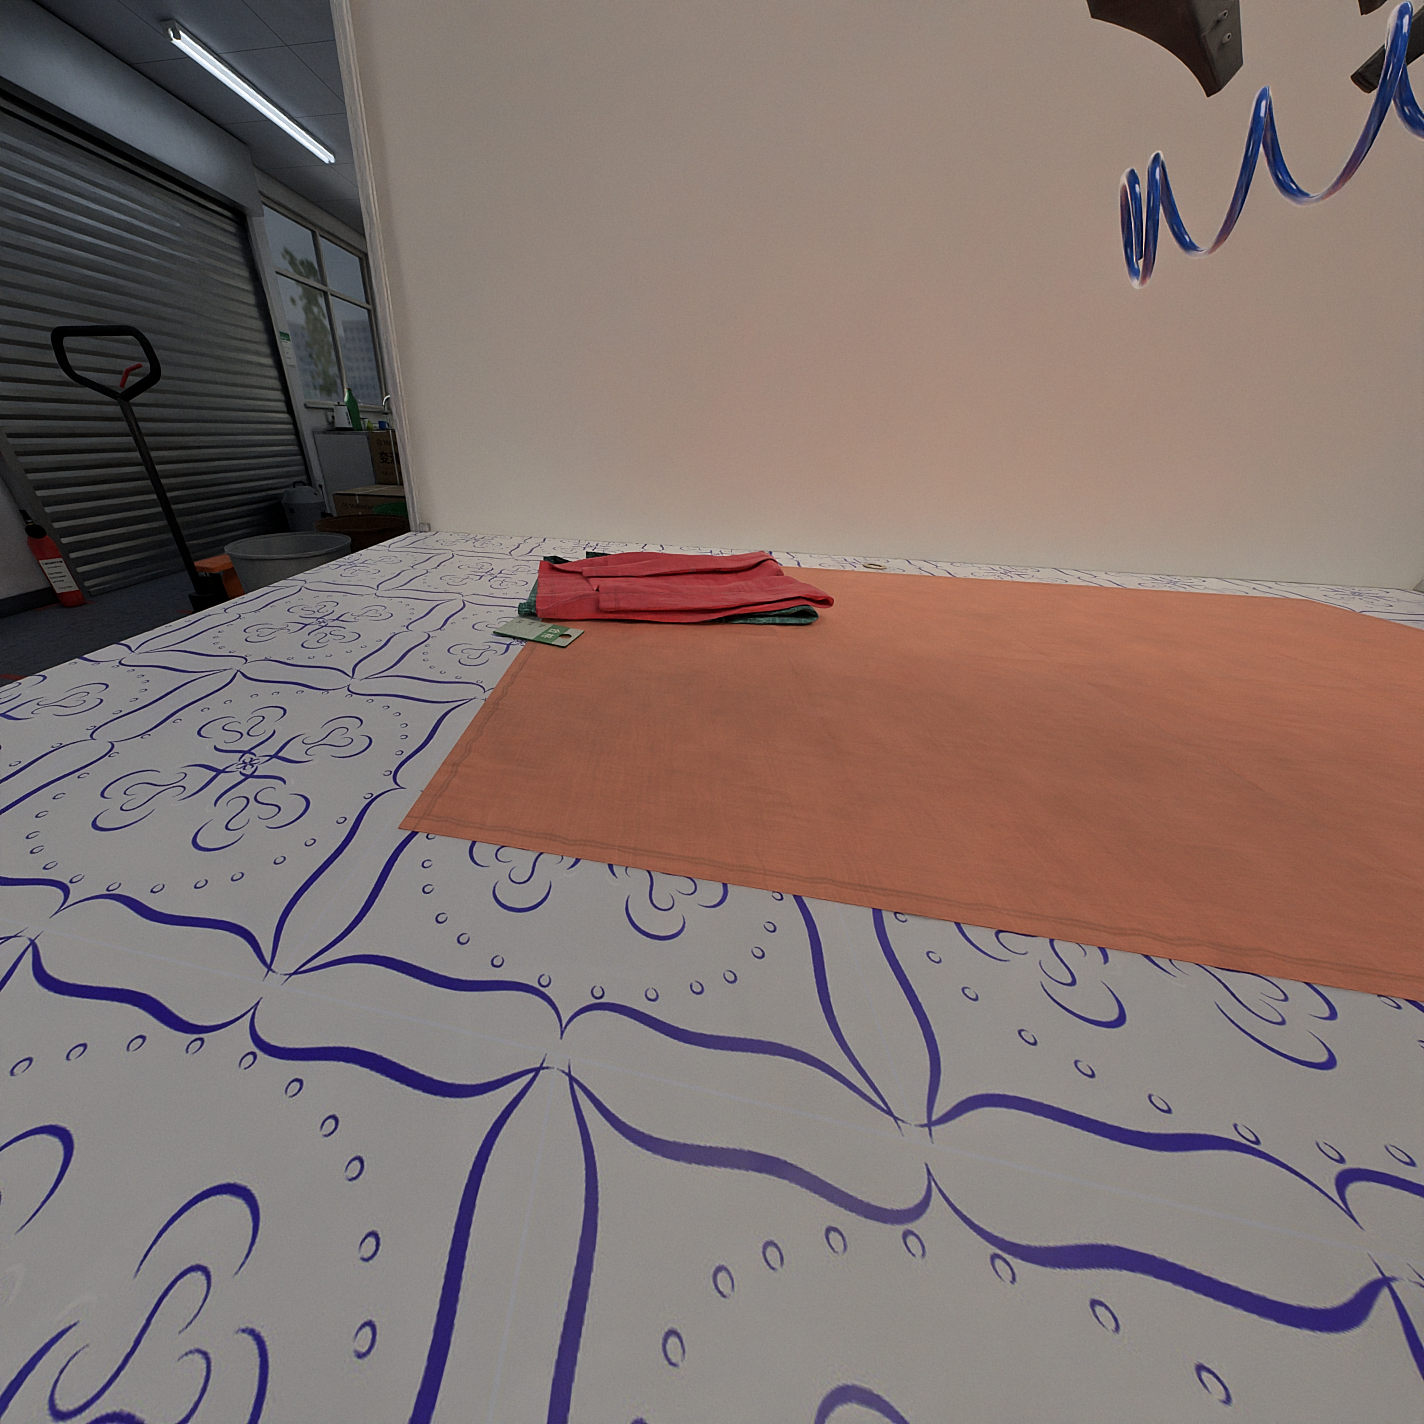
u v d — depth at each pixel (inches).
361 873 9.34
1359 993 7.65
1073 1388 4.42
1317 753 13.53
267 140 128.12
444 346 32.98
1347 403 25.88
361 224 180.52
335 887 9.05
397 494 124.19
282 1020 7.02
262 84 106.96
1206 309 25.17
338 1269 4.96
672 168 26.43
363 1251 5.07
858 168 25.07
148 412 117.95
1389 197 22.27
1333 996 7.60
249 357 144.82
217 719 14.09
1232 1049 6.91
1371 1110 6.31
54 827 10.25
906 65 23.09
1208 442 27.77
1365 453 26.72
